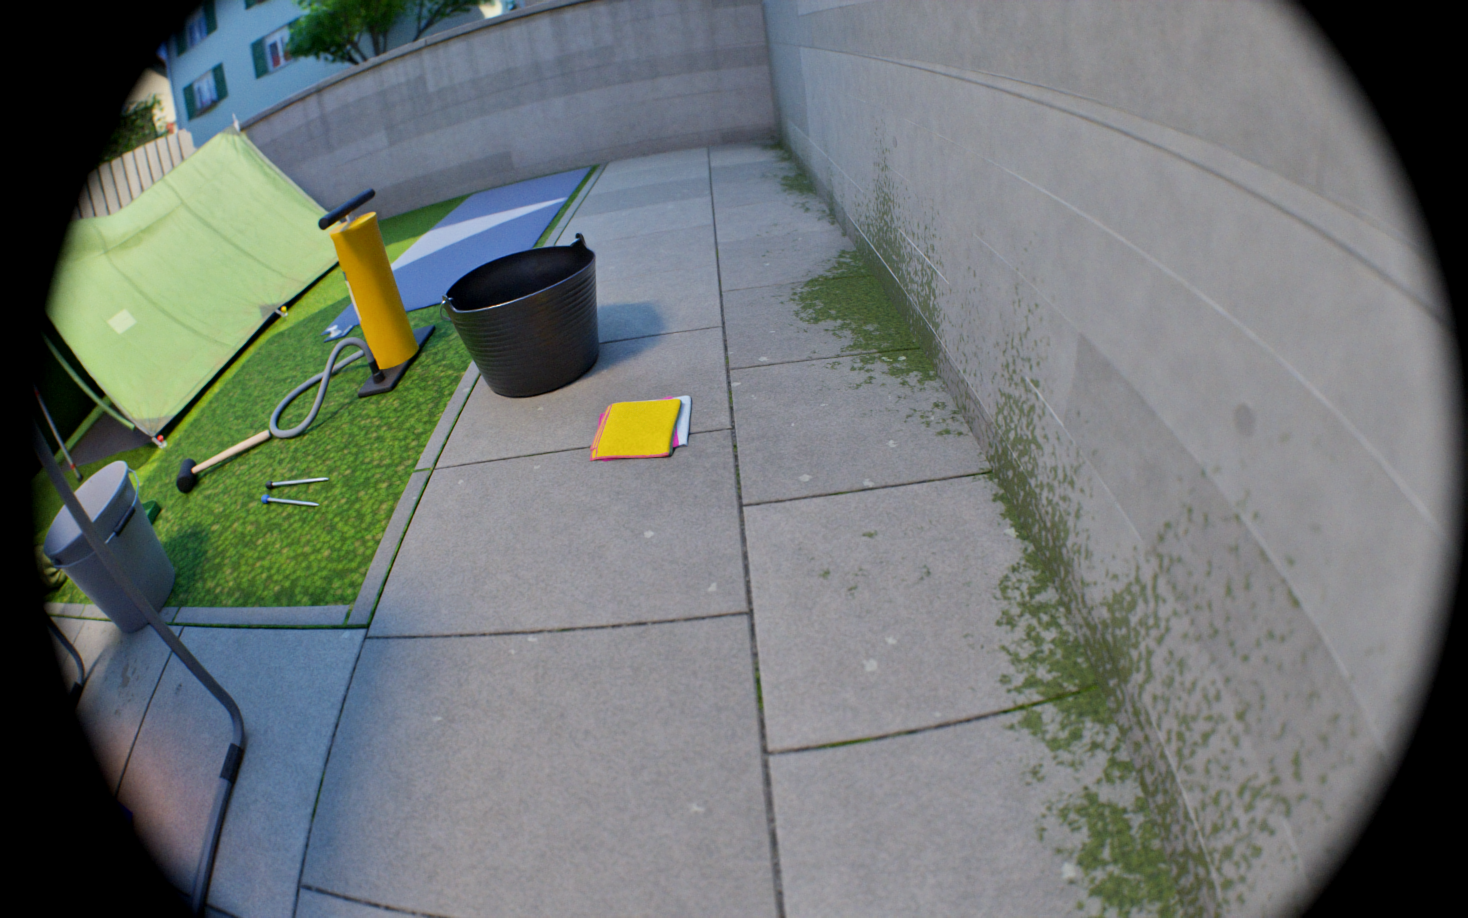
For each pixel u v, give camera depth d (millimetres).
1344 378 257
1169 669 486
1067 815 518
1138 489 539
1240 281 347
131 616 773
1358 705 236
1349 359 250
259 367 1729
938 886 488
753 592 816
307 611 837
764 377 1227
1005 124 674
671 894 511
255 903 441
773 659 730
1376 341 223
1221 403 396
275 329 2027
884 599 782
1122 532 575
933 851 519
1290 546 323
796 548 869
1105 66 432
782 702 682
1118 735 575
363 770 620
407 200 3307
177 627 806
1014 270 756
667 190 2542
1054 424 714
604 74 3019
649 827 572
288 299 2145
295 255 2375
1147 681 525
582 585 852
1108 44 413
